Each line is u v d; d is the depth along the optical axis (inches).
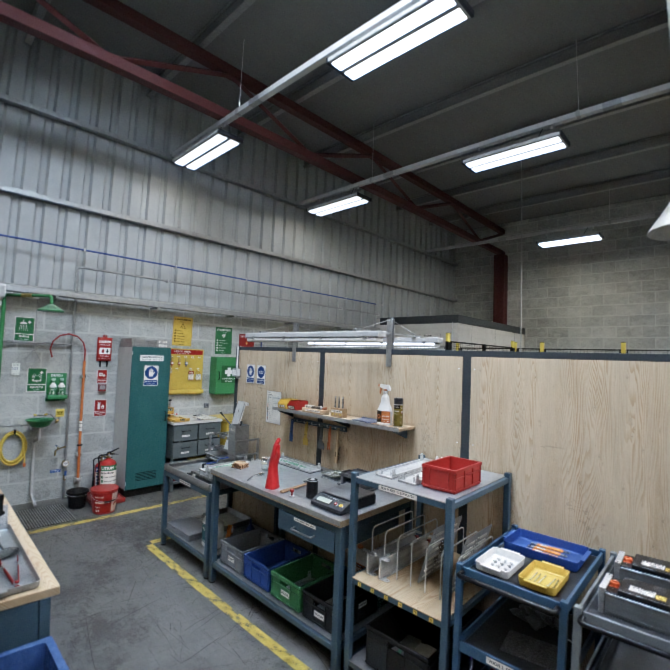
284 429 155.43
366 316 370.65
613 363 85.47
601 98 227.38
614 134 262.72
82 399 199.86
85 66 208.72
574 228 336.67
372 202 377.30
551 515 91.43
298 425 150.33
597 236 322.64
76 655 93.71
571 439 89.90
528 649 73.14
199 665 93.53
